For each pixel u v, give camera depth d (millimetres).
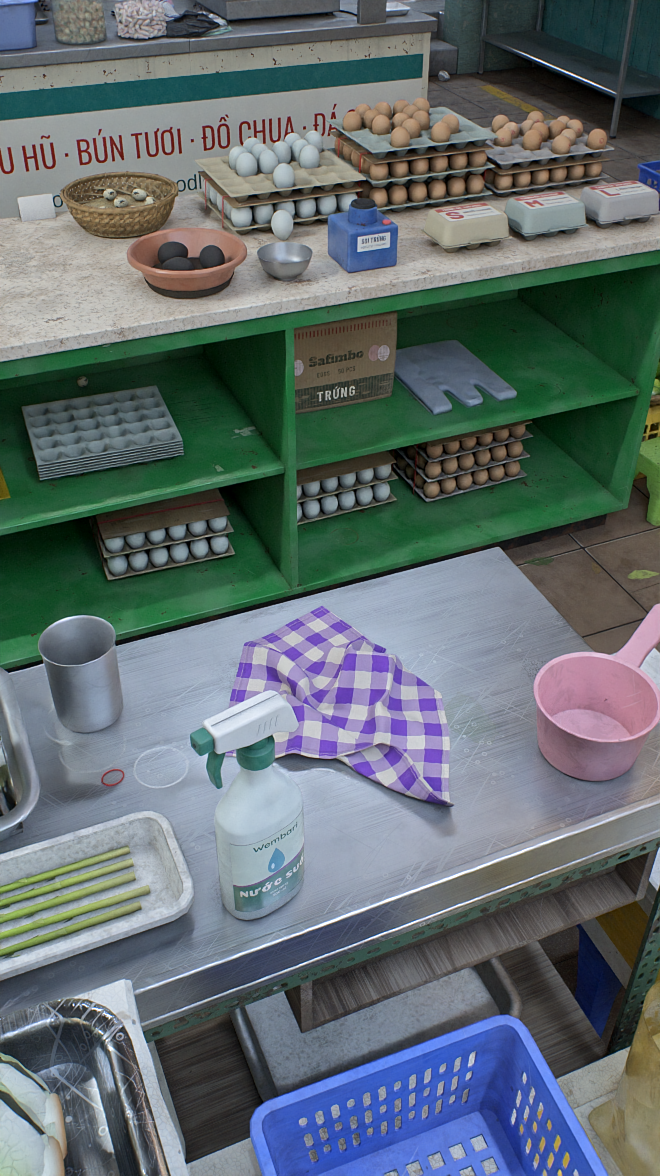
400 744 1206
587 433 2876
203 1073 1502
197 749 872
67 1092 740
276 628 1362
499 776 1172
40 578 2535
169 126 3628
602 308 2682
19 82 3371
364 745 1182
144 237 2108
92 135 3547
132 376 2647
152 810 1131
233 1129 1443
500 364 2715
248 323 2066
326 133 3859
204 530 2528
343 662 1249
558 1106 942
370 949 1048
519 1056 996
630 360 2627
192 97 3603
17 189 3552
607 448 2807
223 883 1008
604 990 1652
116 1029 735
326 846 1097
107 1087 722
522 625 1370
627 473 2751
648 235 2328
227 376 2584
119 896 1034
